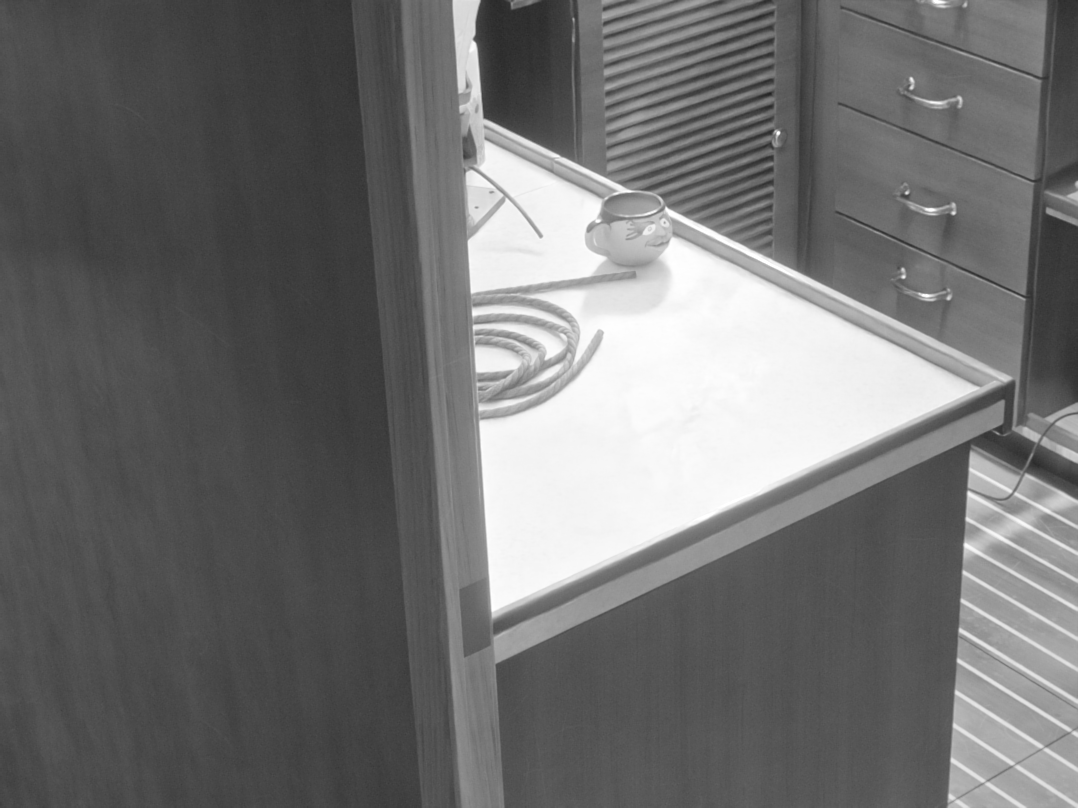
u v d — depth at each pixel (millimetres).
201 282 1695
